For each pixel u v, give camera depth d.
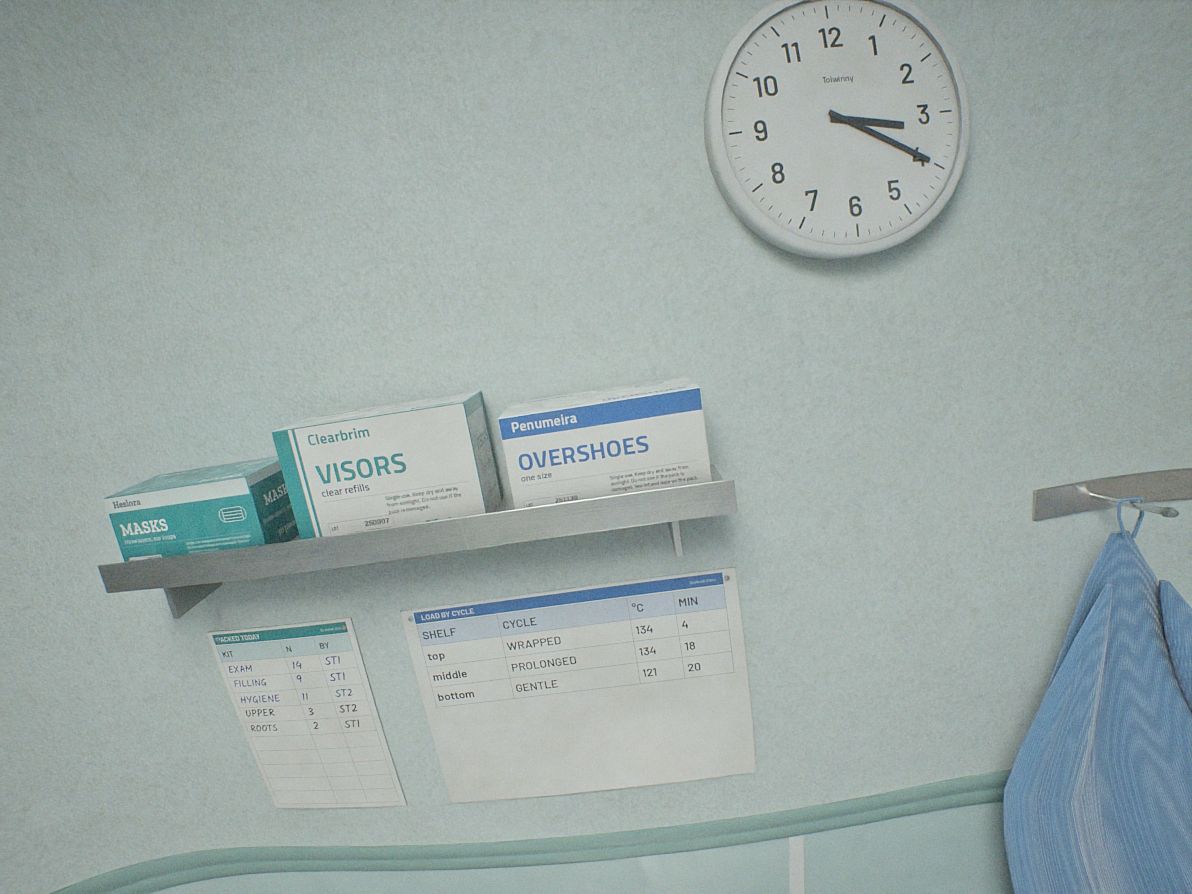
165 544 0.654
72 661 0.830
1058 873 0.734
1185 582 0.734
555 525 0.615
